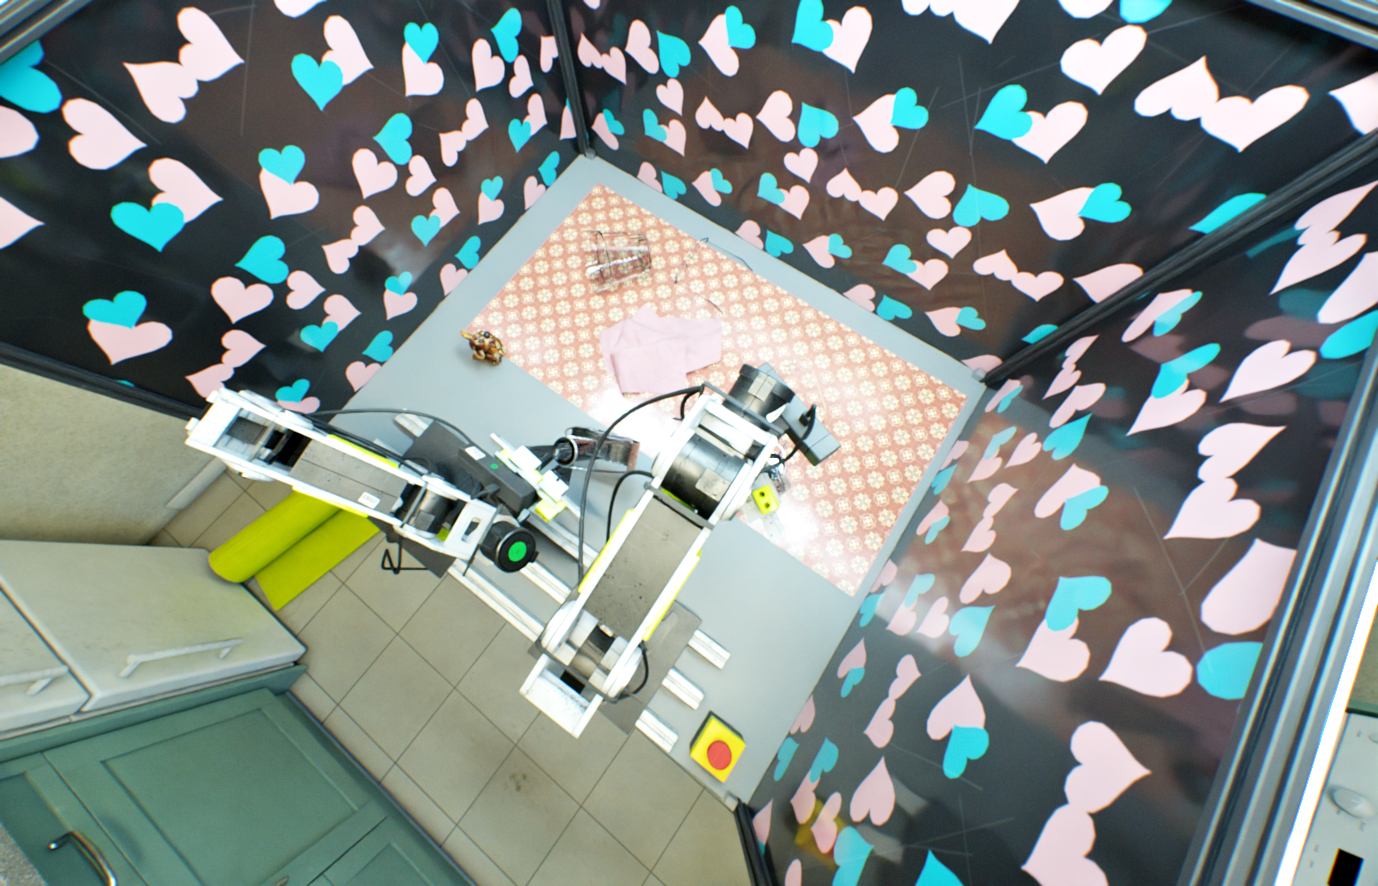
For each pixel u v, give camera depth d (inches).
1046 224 26.63
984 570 23.49
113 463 62.02
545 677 16.01
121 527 67.82
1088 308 29.07
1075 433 23.68
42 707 38.51
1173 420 18.38
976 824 15.35
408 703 65.51
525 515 28.00
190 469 71.10
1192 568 14.13
